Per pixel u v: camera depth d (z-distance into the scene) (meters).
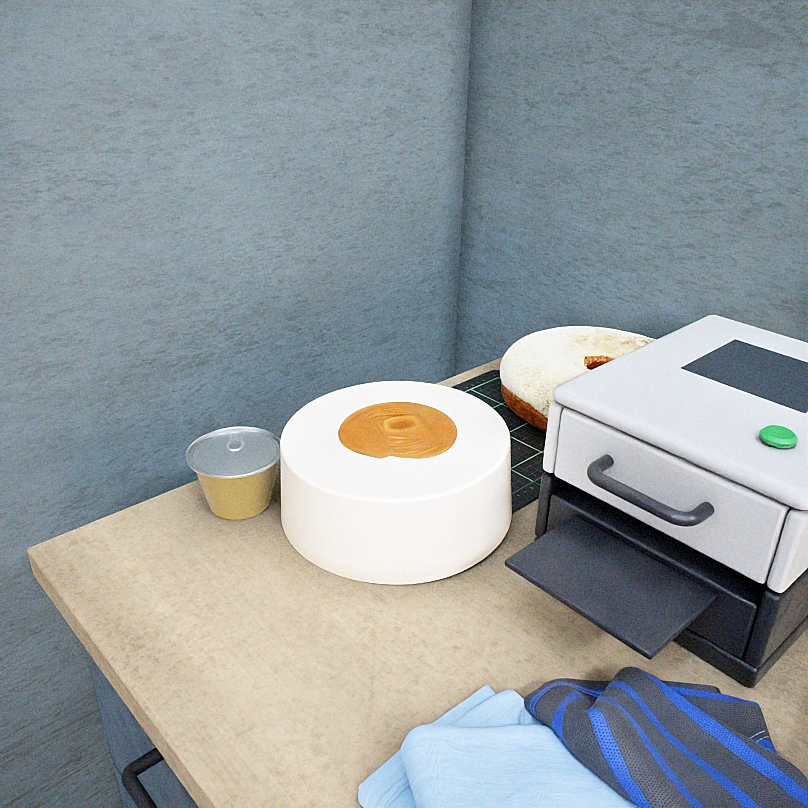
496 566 0.660
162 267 0.898
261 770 0.485
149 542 0.682
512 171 1.103
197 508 0.728
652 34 0.891
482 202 1.164
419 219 1.146
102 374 0.896
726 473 0.506
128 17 0.777
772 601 0.509
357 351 1.158
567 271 1.085
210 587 0.632
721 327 0.706
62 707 1.028
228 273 0.961
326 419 0.713
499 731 0.472
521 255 1.139
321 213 1.023
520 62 1.037
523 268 1.144
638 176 0.959
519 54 1.034
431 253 1.189
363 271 1.109
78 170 0.797
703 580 0.546
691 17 0.853
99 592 0.625
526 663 0.565
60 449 0.894
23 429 0.856
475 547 0.651
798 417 0.557
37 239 0.795
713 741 0.487
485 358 1.262
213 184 0.904
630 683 0.513
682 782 0.443
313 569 0.654
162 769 0.652
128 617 0.601
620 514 0.611
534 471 0.787
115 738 0.767
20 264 0.792
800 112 0.801
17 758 1.009
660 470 0.544
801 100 0.796
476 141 1.136
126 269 0.870
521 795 0.427
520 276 1.153
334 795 0.471
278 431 1.110
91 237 0.831
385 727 0.514
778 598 0.508
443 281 1.230
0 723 0.973
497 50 1.059
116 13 0.768
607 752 0.439
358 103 1.000
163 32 0.805
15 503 0.881
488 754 0.457
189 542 0.683
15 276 0.793
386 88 1.021
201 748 0.498
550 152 1.045
